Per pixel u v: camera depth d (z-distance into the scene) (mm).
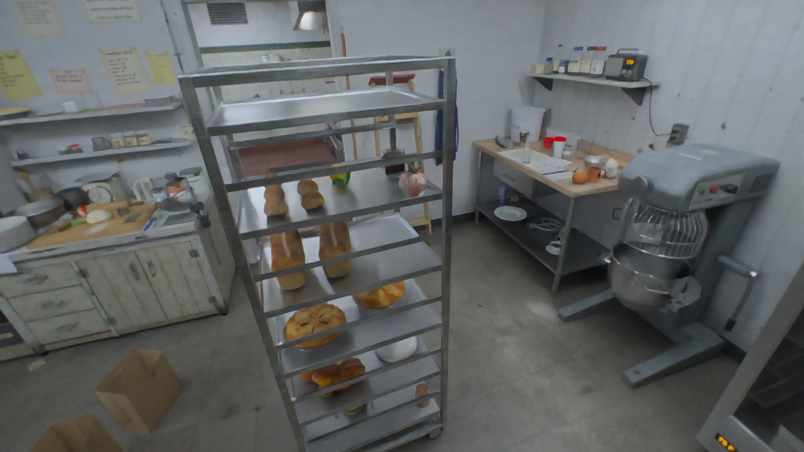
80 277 2081
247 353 2188
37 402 1927
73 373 2099
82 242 1979
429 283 2743
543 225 3045
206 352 2209
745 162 1527
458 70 2920
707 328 2033
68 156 2247
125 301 2233
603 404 1780
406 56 1103
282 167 5555
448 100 914
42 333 2159
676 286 1747
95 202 2381
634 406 1761
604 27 2403
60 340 2214
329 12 2447
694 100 1938
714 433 1426
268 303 1076
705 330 2020
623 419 1705
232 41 5649
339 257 1026
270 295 1110
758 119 1677
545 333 2227
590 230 2867
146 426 1720
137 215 2213
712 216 1744
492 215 3260
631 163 1712
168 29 2211
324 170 896
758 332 1832
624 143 2418
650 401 1781
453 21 2735
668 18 1991
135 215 2217
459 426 1714
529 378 1938
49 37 2066
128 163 2485
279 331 1339
